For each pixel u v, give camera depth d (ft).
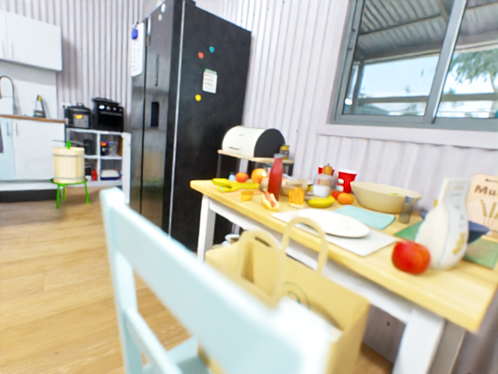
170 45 5.069
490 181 2.669
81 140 12.266
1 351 3.375
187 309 0.863
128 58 12.713
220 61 5.781
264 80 6.046
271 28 5.797
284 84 5.531
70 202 9.374
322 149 4.839
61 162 8.384
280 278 1.346
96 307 4.353
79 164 8.735
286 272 1.934
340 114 4.613
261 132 4.998
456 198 1.810
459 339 2.986
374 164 4.088
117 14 11.988
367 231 2.203
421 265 1.598
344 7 4.333
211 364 1.865
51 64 10.134
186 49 5.243
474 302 1.425
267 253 2.060
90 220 7.963
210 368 1.871
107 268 5.522
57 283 4.848
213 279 0.745
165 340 3.849
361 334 1.502
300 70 5.131
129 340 1.582
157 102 6.057
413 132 3.587
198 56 5.435
